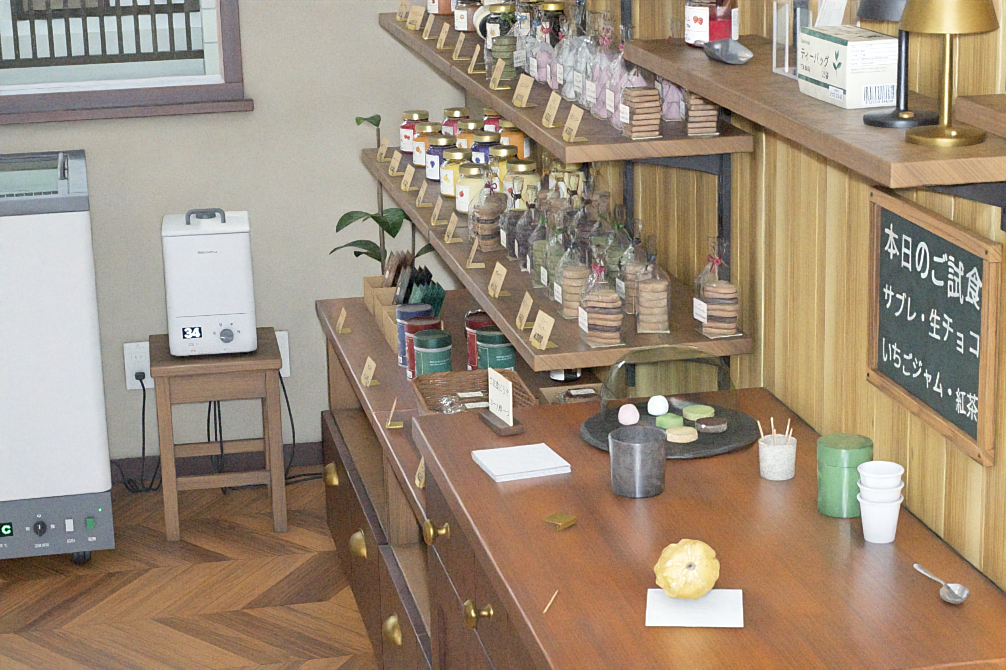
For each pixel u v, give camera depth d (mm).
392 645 3771
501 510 2514
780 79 2435
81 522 4674
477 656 2597
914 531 2410
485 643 2531
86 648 4307
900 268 2426
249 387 4844
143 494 5225
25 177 4993
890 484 2355
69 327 4554
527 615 2201
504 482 2613
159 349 4925
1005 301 2168
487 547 2396
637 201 3591
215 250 4777
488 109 4488
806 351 2791
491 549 2389
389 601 3764
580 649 2112
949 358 2306
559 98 2987
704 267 3227
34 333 4542
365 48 5178
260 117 5168
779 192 2849
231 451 5136
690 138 2884
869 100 2216
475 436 2796
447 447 2754
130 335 5239
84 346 4572
